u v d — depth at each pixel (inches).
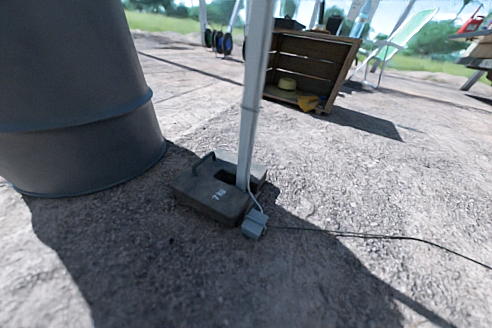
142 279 13.00
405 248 18.00
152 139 21.92
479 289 15.58
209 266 14.29
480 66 96.87
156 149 23.18
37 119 12.54
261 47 9.75
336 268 15.44
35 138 13.22
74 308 11.26
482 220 22.82
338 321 12.48
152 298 12.20
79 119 13.95
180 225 16.83
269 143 31.83
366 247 17.47
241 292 13.15
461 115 70.07
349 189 24.37
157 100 41.36
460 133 51.02
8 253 13.21
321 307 13.01
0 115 11.59
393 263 16.49
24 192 16.99
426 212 22.67
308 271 14.93
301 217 19.40
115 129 16.68
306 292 13.67
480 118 70.16
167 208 18.15
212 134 31.78
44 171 15.15
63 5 10.89
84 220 16.01
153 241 15.30
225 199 17.01
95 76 13.72
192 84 55.86
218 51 112.06
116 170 18.68
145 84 20.08
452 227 21.16
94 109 14.55
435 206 23.84
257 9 8.63
